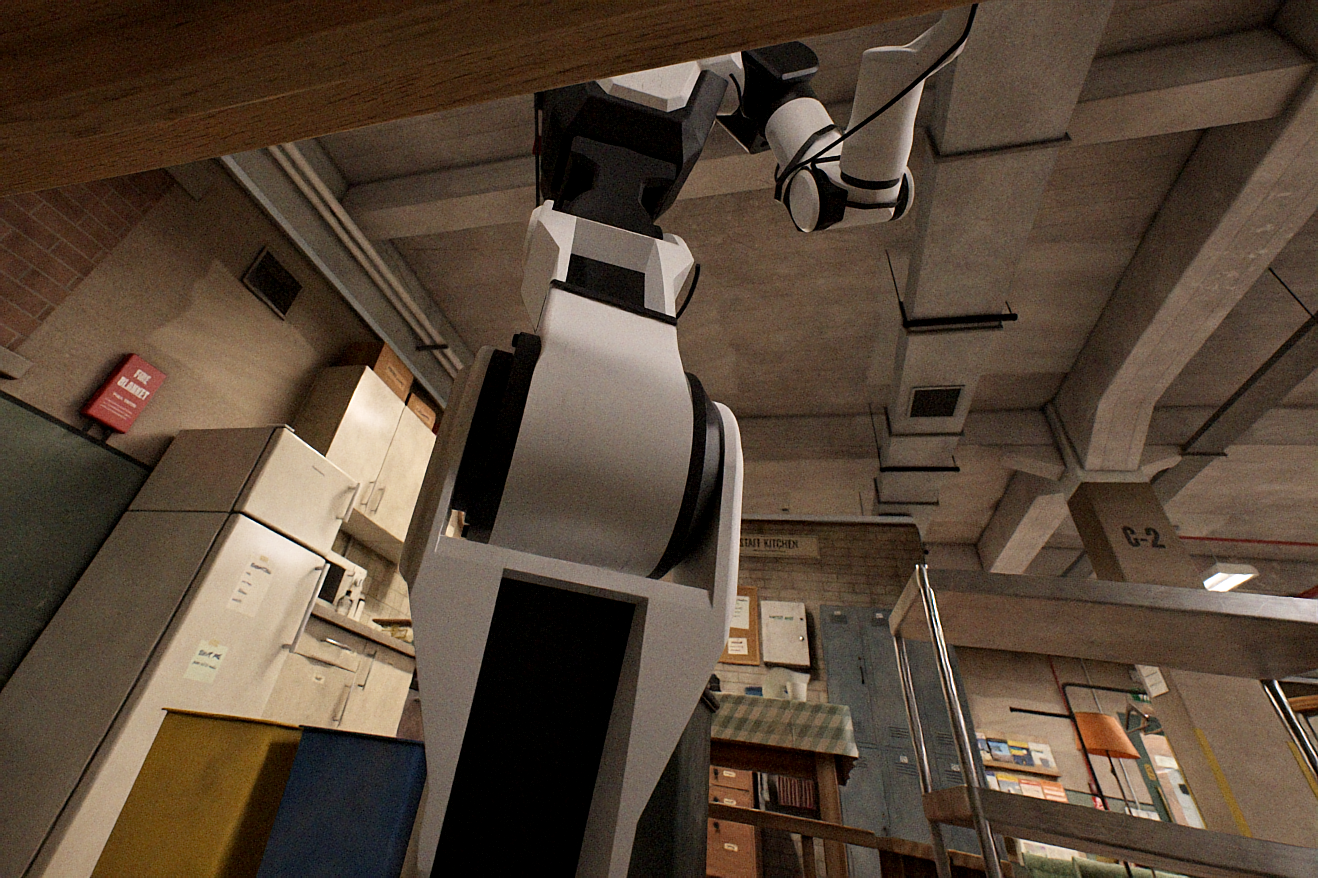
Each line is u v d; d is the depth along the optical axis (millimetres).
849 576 5162
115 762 1819
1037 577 1189
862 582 5106
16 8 347
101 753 1813
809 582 5218
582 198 665
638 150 736
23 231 2215
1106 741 5111
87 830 1749
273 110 377
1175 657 1327
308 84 254
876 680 4286
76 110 282
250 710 2243
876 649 4403
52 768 1828
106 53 310
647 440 352
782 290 4190
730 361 4919
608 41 315
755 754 3032
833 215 703
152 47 292
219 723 1308
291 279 3405
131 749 1861
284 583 2427
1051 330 4156
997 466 5684
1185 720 3507
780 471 6335
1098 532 4192
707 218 3772
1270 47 2495
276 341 3259
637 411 360
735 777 4054
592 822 326
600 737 340
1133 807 6897
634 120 724
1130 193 3257
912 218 3566
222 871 1167
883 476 4919
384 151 3684
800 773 2939
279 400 3245
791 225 3728
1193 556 6566
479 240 4190
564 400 352
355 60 242
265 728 1277
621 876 285
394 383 3750
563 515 343
